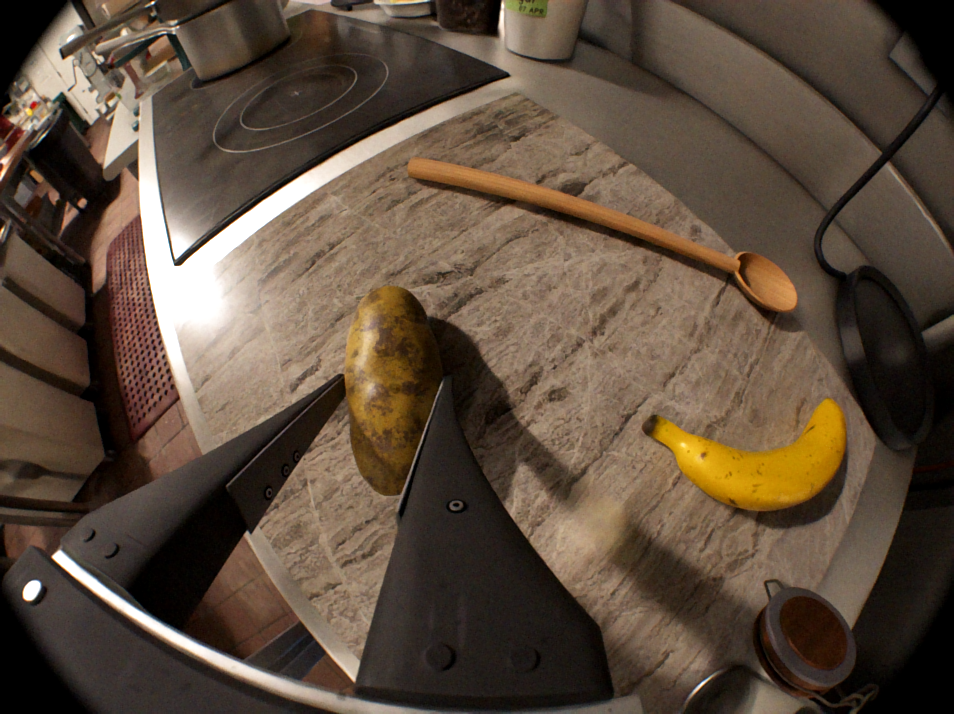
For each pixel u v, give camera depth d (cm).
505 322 18.7
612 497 15.4
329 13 41.0
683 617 12.8
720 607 12.8
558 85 28.8
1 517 27.0
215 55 29.3
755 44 22.0
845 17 10.8
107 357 111.1
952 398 17.8
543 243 20.7
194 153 25.6
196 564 5.5
